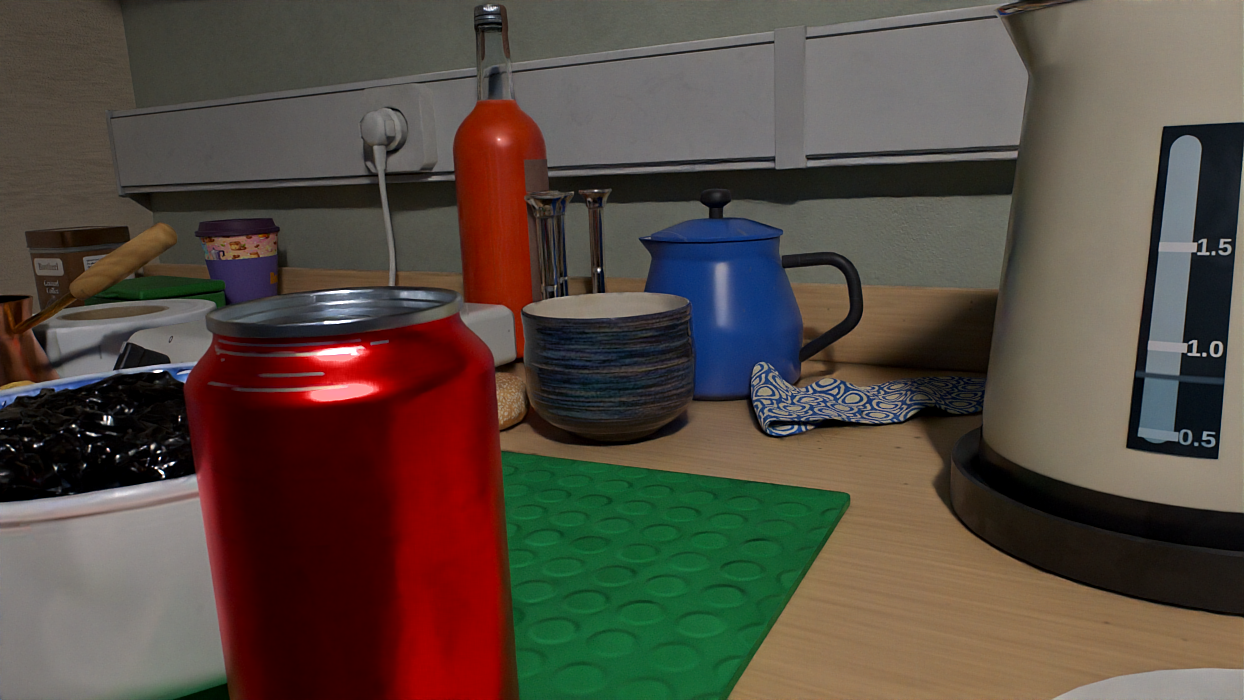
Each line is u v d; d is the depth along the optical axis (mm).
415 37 884
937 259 671
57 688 225
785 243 730
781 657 285
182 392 300
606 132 749
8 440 242
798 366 617
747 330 580
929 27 605
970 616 305
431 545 183
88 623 220
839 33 636
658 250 613
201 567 227
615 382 477
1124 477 318
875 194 685
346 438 171
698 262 588
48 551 209
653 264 625
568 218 834
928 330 655
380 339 177
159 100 1112
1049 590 321
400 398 174
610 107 743
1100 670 271
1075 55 328
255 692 186
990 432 379
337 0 927
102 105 1103
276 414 169
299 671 181
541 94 775
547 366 489
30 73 1031
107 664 226
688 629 295
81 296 600
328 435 170
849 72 638
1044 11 342
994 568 340
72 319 757
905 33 613
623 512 398
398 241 952
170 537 220
